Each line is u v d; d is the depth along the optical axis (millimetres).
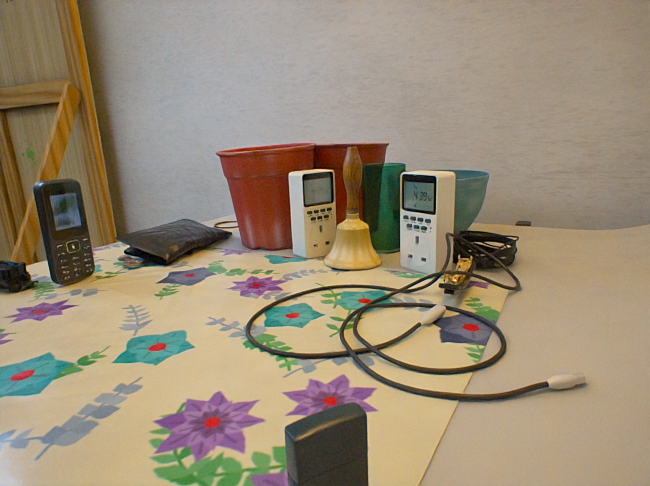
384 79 970
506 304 448
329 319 425
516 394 293
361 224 587
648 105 751
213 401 301
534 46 814
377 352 346
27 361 370
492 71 858
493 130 881
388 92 972
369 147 738
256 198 665
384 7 935
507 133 869
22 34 1506
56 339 408
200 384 323
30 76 1541
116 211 1580
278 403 296
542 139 841
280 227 682
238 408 292
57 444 267
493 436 259
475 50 865
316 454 184
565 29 784
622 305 428
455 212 650
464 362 339
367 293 491
